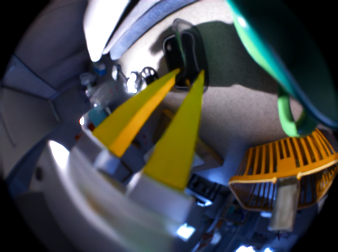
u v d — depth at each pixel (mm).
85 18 60
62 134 553
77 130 674
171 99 199
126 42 119
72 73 355
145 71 192
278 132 85
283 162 54
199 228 1775
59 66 194
